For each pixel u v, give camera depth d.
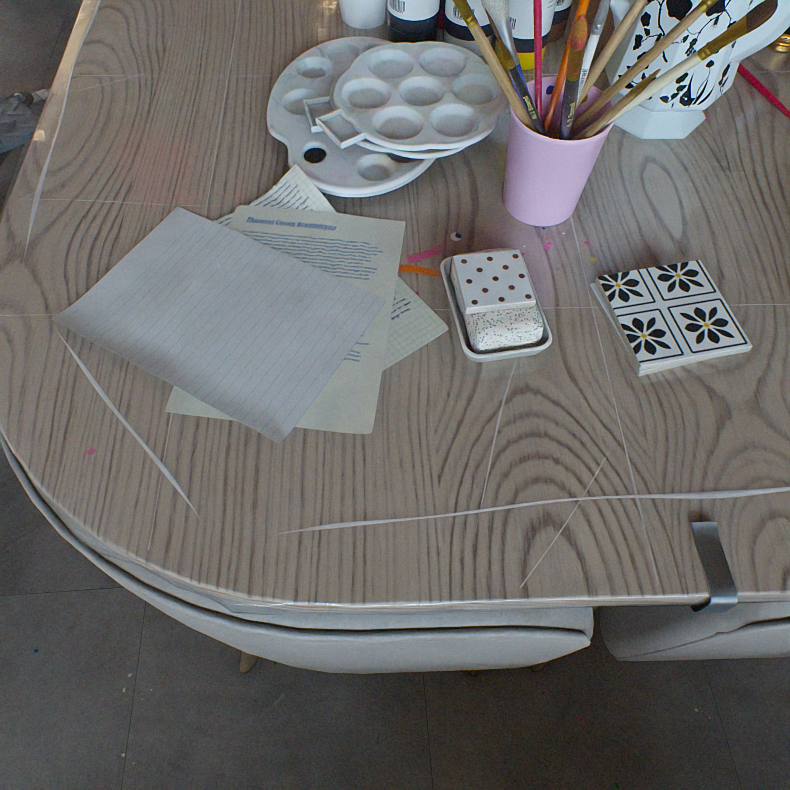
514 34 0.651
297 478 0.441
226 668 1.079
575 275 0.538
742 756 1.024
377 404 0.472
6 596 1.135
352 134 0.574
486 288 0.481
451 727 1.038
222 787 0.993
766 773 1.013
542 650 0.484
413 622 0.429
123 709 1.046
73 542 0.453
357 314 0.511
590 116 0.517
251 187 0.586
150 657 1.086
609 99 0.504
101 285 0.524
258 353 0.490
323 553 0.414
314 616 0.428
